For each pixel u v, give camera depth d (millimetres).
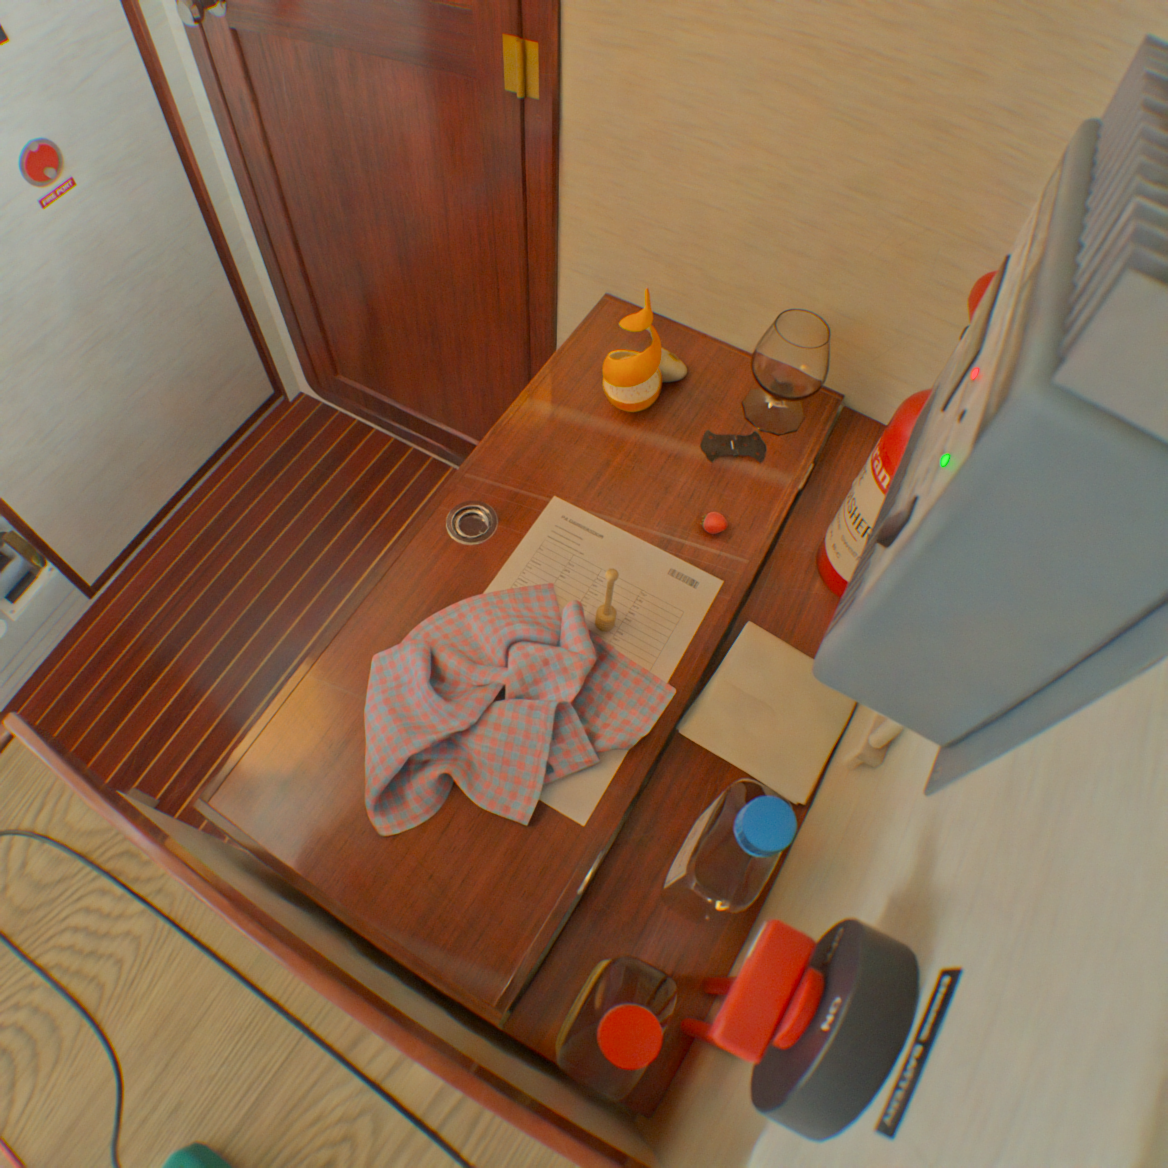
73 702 1418
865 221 742
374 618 788
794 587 821
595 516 846
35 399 1189
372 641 776
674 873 604
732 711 745
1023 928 237
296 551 1583
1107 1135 145
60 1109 358
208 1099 366
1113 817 219
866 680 390
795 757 722
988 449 240
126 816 423
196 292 1398
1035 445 225
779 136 720
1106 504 224
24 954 398
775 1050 323
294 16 894
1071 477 225
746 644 750
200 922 413
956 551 282
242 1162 350
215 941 408
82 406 1286
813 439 898
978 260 701
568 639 733
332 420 1754
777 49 648
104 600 1530
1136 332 185
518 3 738
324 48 928
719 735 735
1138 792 211
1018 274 315
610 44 734
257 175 1211
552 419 914
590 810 691
